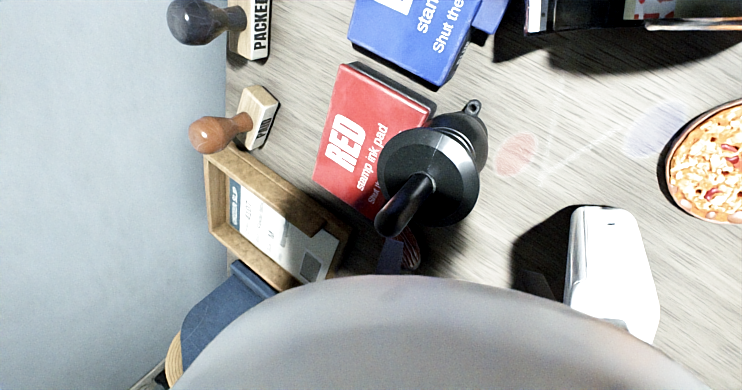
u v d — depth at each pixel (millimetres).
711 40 112
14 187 196
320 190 285
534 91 159
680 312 167
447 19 146
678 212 147
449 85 181
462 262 237
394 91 182
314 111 245
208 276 503
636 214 158
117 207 283
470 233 221
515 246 207
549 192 179
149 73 240
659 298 170
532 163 176
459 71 174
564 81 149
